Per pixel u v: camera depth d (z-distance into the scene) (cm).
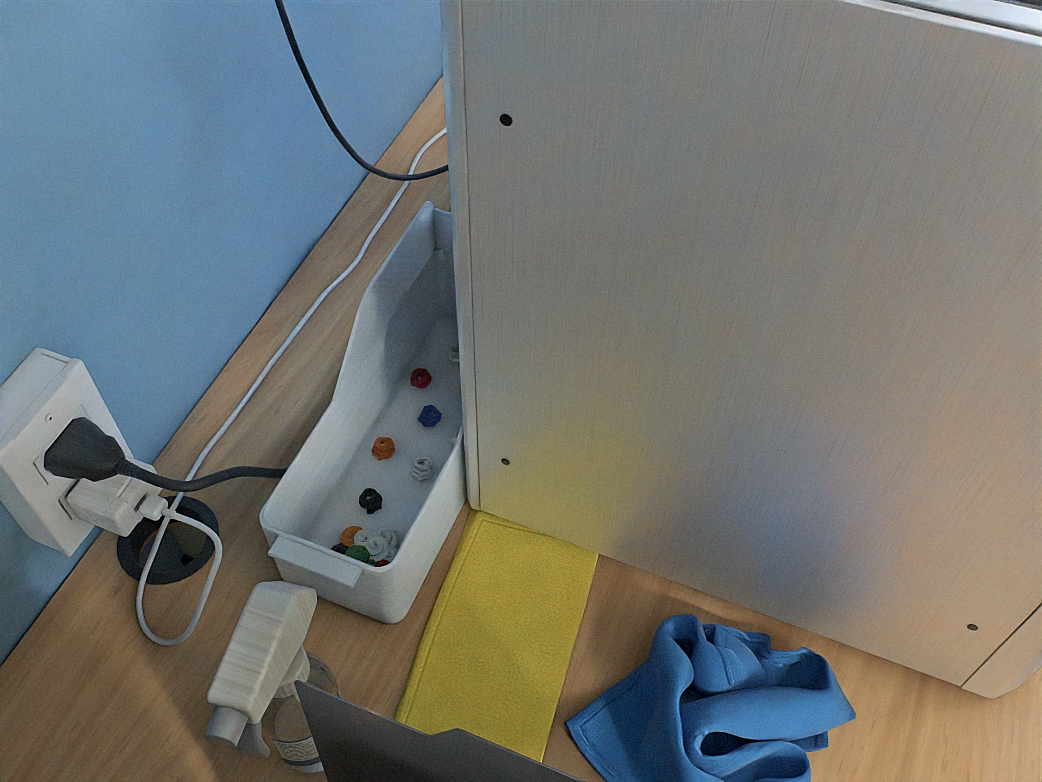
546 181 46.8
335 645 68.8
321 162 87.8
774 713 61.2
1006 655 61.3
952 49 34.9
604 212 46.9
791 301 46.5
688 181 43.6
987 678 64.1
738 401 53.3
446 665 67.7
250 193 78.6
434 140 99.6
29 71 54.1
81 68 57.6
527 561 72.4
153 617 69.8
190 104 68.0
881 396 48.9
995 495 51.1
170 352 75.2
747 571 65.8
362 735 41.8
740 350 50.3
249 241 80.7
